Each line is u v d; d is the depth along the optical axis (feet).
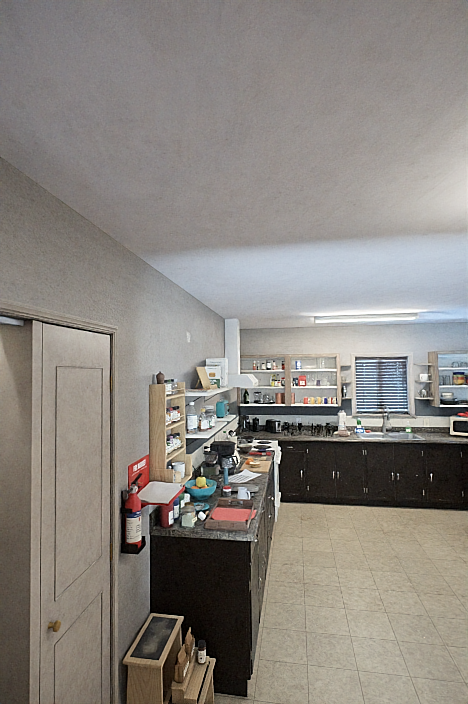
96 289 5.629
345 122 3.360
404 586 10.524
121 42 2.516
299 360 19.252
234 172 4.183
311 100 3.081
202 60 2.670
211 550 7.234
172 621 6.954
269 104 3.121
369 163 4.035
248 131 3.470
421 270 8.469
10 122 3.303
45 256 4.484
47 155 3.811
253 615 7.401
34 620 4.183
